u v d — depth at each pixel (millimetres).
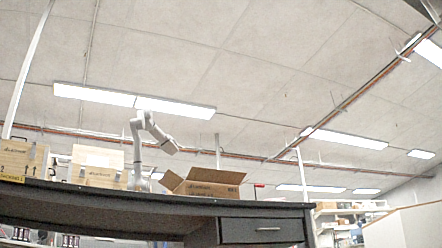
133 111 4762
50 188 1179
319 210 5423
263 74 4202
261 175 7442
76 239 3234
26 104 4323
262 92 4562
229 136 5658
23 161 1386
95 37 3367
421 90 4662
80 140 5428
